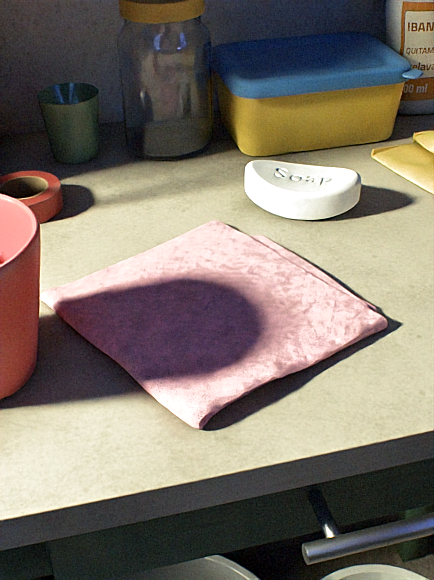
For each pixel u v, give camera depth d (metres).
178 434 0.424
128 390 0.453
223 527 0.459
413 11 0.716
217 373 0.451
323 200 0.596
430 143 0.693
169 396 0.434
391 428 0.425
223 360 0.461
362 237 0.589
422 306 0.516
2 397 0.444
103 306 0.508
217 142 0.734
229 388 0.433
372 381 0.456
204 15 0.748
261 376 0.442
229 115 0.723
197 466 0.405
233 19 0.758
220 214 0.621
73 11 0.715
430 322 0.502
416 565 1.245
